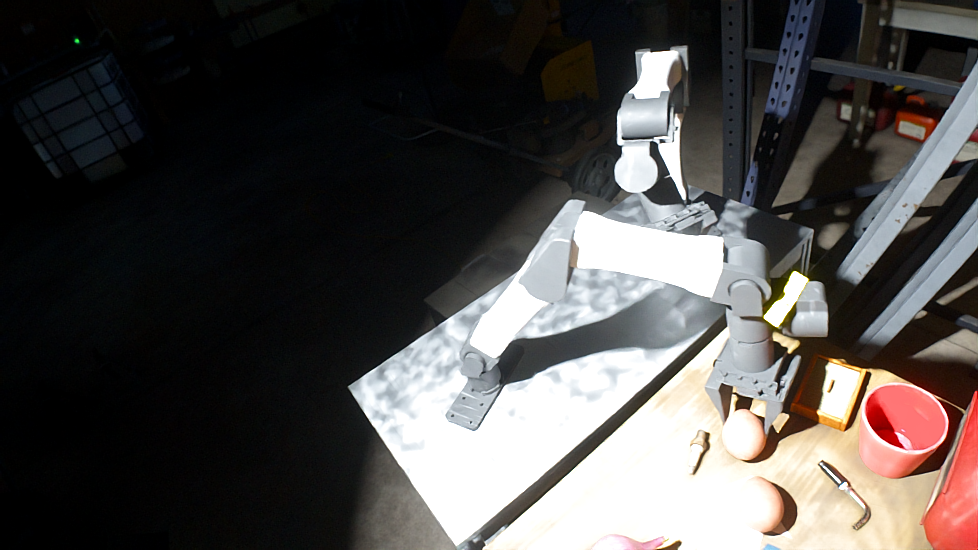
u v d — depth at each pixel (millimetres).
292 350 2468
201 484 1944
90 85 4627
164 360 2627
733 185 2027
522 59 3592
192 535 1765
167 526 1814
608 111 2956
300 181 4028
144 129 5334
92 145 4836
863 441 647
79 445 2249
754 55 1691
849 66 1458
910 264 1423
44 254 4193
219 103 6715
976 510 472
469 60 3813
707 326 996
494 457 880
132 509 1903
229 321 2772
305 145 4636
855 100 2634
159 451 2126
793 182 2603
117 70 5213
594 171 2678
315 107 5481
